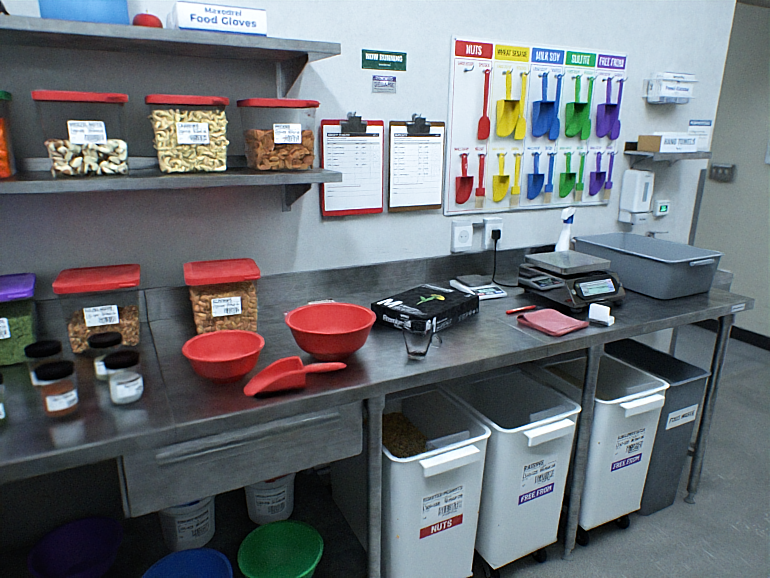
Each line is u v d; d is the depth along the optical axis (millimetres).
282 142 1504
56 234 1521
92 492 1754
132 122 1535
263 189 1754
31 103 1418
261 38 1356
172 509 1587
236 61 1618
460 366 1409
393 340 1551
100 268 1532
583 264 1864
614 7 2218
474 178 2106
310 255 1888
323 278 1910
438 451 1494
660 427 2032
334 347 1344
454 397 1794
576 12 2138
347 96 1802
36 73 1407
